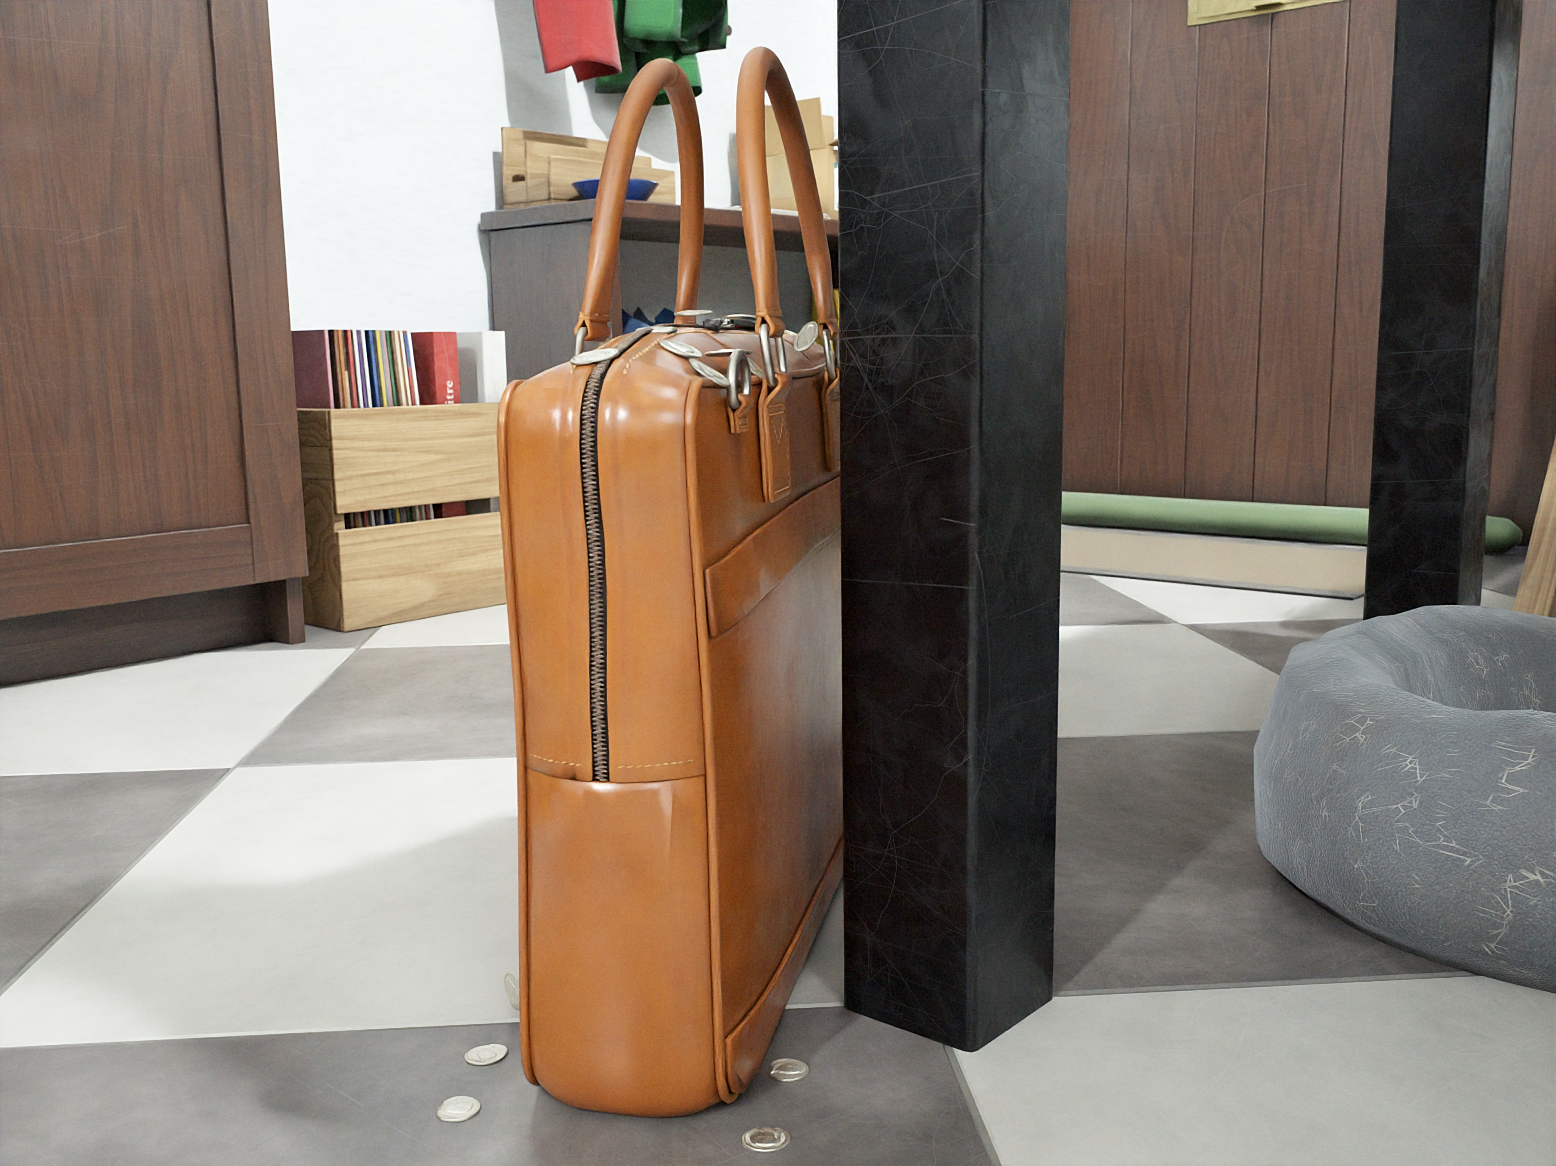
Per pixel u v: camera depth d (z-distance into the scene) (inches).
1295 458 86.74
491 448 65.99
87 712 47.79
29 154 48.71
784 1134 21.23
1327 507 84.00
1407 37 41.49
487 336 66.00
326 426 59.83
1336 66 82.13
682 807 20.71
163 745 43.53
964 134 21.36
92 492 51.42
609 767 20.45
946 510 22.49
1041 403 23.28
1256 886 30.80
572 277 77.96
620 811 20.54
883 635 23.64
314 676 52.73
